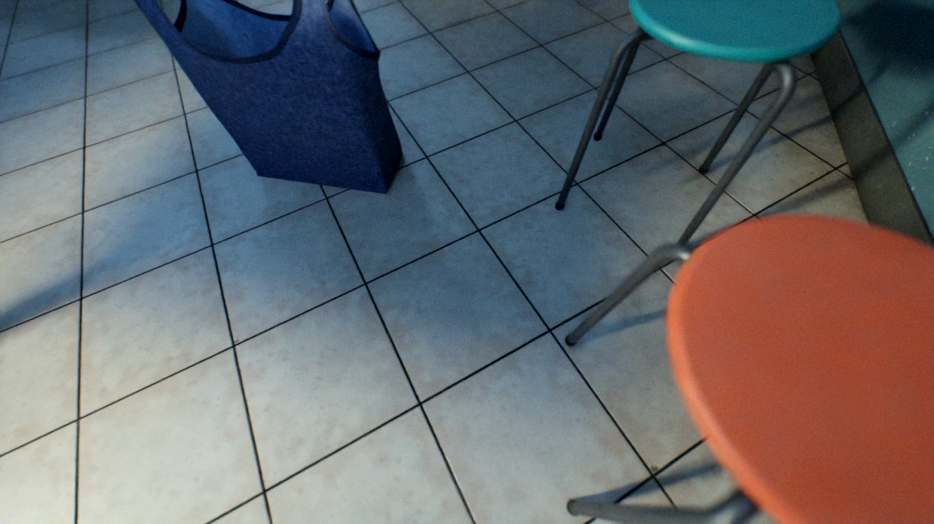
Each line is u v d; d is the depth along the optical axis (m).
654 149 1.024
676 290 0.322
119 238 0.948
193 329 0.806
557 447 0.654
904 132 0.835
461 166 1.025
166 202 1.006
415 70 1.275
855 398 0.269
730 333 0.298
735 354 0.289
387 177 0.959
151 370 0.762
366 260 0.878
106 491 0.651
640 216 0.907
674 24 0.537
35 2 1.697
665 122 1.079
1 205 1.029
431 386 0.719
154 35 1.487
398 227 0.925
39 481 0.664
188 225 0.960
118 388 0.746
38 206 1.021
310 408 0.708
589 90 1.175
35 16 1.624
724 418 0.264
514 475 0.635
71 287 0.877
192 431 0.696
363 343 0.771
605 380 0.709
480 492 0.624
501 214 0.931
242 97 0.761
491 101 1.167
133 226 0.967
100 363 0.775
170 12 1.584
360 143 0.832
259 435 0.687
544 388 0.707
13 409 0.734
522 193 0.963
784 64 0.514
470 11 1.468
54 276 0.896
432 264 0.864
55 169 1.097
